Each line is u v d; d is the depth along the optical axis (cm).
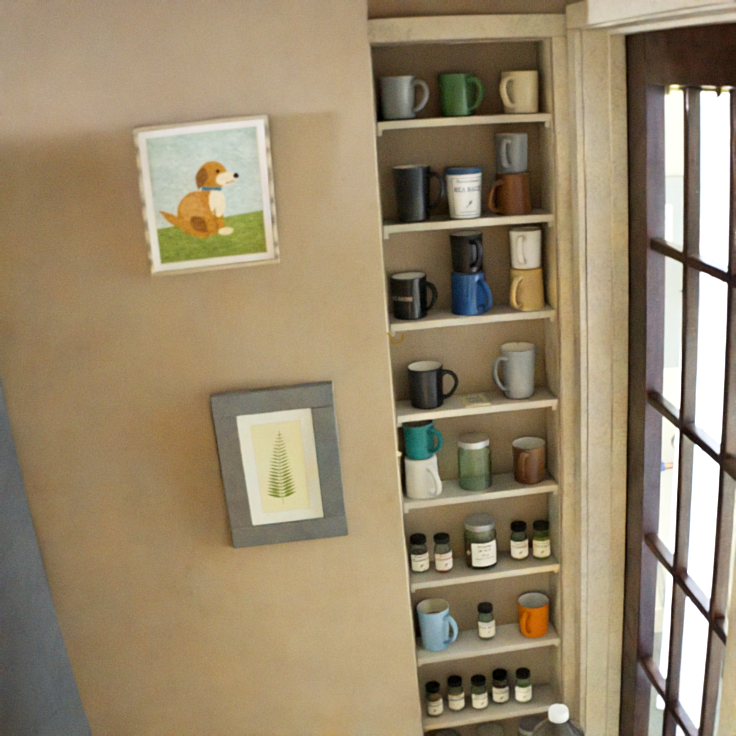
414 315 211.8
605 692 248.0
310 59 157.2
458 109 197.1
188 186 158.6
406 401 227.2
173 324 169.0
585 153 195.6
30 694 152.0
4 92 146.9
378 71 199.2
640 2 149.0
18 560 157.1
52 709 163.2
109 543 181.4
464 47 201.0
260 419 176.3
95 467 175.3
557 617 250.0
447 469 237.1
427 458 225.7
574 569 240.5
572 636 248.0
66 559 180.5
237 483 179.8
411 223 203.5
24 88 147.6
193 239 162.8
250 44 154.0
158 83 152.9
